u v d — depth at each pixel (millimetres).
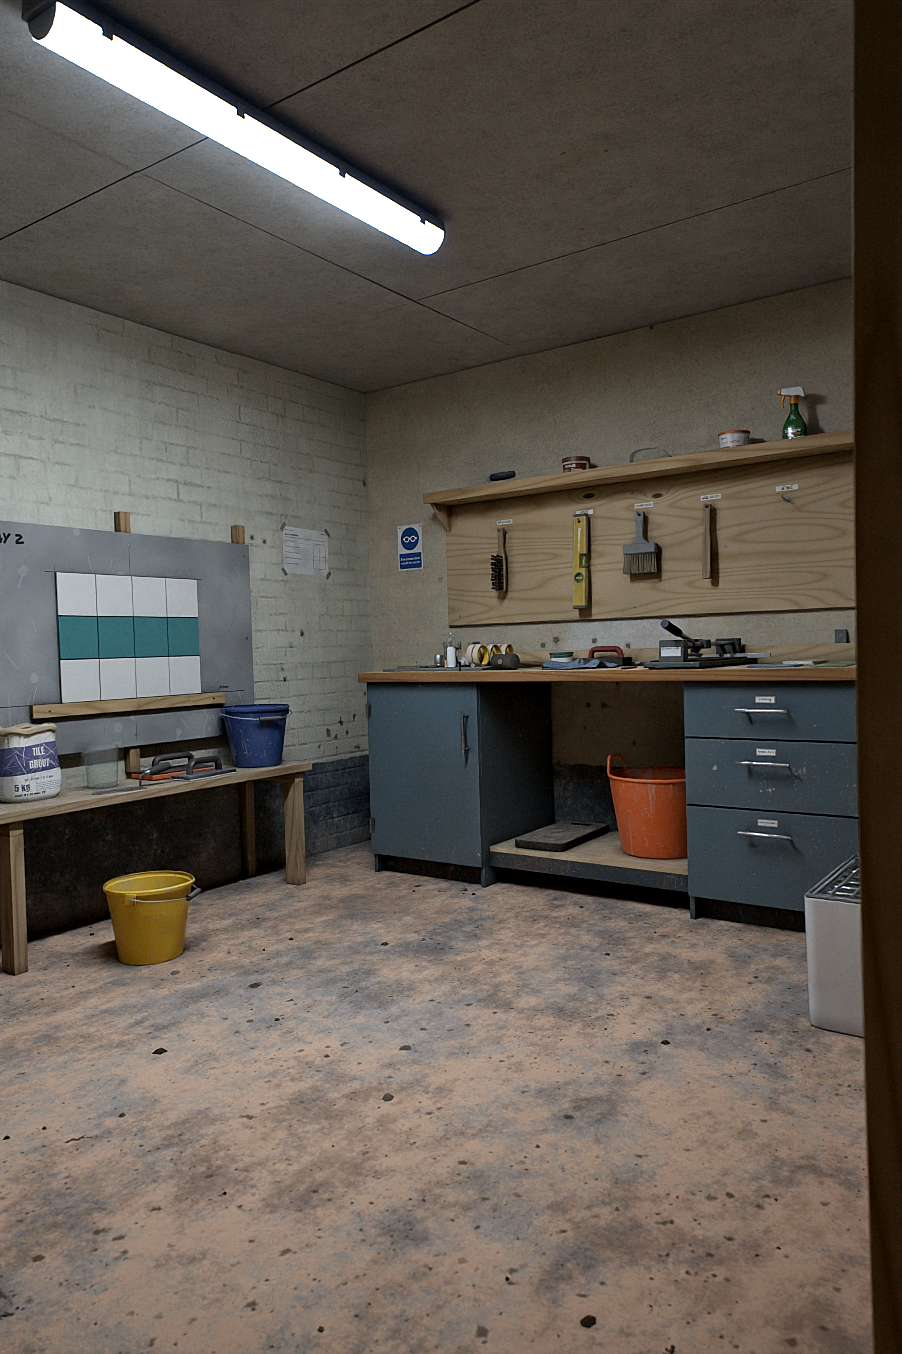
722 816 3167
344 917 3404
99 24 1889
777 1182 1687
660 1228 1564
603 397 4002
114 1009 2594
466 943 3065
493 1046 2276
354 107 2262
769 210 2874
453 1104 1996
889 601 837
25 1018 2555
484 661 3997
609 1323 1354
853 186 841
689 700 3215
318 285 3332
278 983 2751
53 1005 2641
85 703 3393
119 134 2357
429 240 2793
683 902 3475
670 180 2666
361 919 3372
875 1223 869
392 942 3099
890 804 844
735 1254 1496
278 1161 1798
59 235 2903
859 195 838
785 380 3571
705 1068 2133
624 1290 1420
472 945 3043
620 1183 1693
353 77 2146
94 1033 2435
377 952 3002
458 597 4448
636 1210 1614
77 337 3459
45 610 3293
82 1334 1368
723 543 3708
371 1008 2538
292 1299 1422
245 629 4035
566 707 4168
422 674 3829
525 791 4015
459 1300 1408
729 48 2090
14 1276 1501
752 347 3637
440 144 2437
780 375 3581
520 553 4242
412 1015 2481
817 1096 1994
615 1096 2012
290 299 3455
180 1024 2473
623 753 4020
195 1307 1413
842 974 2290
